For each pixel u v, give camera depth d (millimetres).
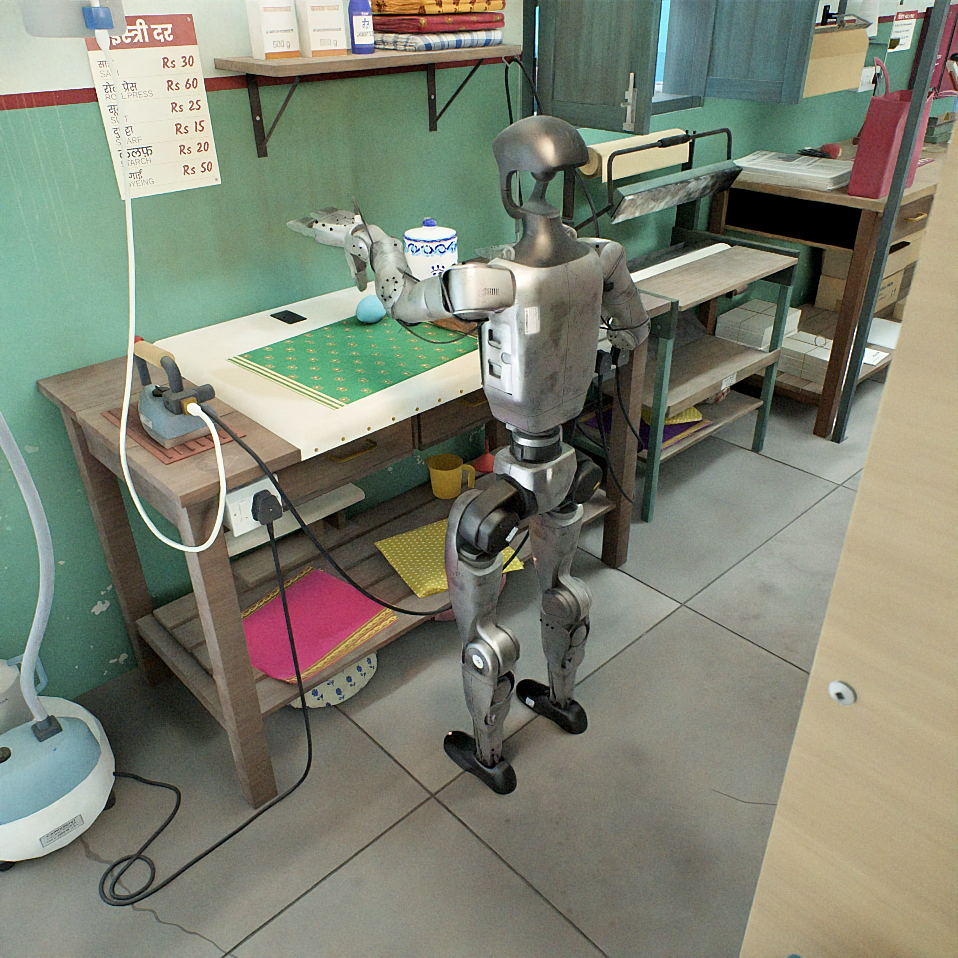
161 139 1713
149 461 1413
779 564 2491
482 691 1673
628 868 1651
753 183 2998
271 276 2004
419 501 2390
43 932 1558
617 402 2225
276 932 1550
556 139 1199
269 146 1881
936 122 3985
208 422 1375
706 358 2851
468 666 1679
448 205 2298
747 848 1686
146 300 1818
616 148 2504
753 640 2209
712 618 2286
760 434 3035
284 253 2006
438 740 1931
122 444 1432
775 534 2631
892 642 342
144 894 1609
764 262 2658
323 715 2001
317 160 1976
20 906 1603
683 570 2471
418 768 1864
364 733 1957
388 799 1795
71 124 1596
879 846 387
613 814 1757
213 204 1842
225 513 1463
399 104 2074
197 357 1724
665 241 3063
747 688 2061
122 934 1552
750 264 2642
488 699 1669
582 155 1226
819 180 2854
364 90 1993
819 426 3158
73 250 1679
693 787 1813
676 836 1711
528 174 2463
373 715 1999
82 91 1588
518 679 2095
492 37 1925
